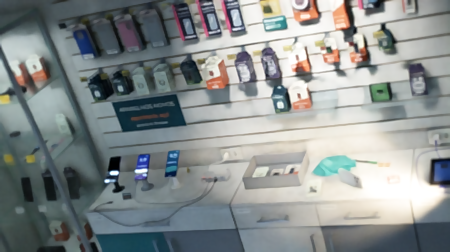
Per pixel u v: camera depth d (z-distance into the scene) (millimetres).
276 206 3048
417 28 2836
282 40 3060
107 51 3349
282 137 3325
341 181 3050
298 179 3096
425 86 2877
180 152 3601
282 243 3148
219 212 3175
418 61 2908
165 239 3387
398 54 2920
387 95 2928
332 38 2954
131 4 3216
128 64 3399
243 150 3462
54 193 3817
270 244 3174
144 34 3278
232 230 3206
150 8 3191
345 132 3197
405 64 2933
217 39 3163
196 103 3386
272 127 3314
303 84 3093
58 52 3522
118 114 3579
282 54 3095
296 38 3030
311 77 3108
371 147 3214
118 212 3389
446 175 2853
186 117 3450
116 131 3663
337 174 3112
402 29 2859
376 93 2938
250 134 3381
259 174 3274
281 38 3070
